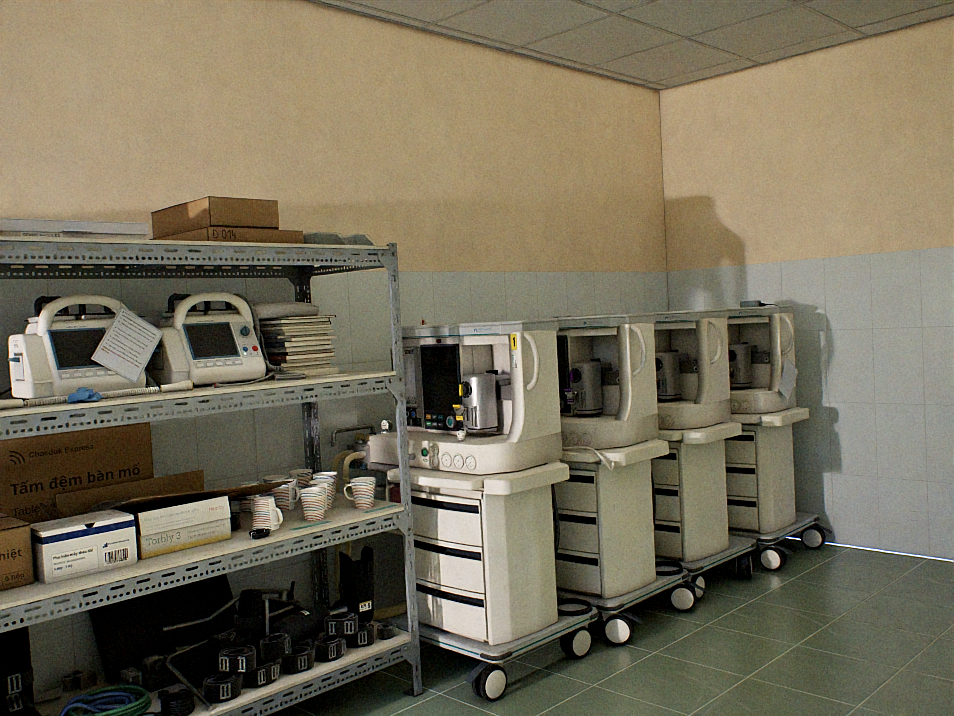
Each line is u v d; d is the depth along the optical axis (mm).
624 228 5324
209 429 3404
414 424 3683
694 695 3143
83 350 2643
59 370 2569
